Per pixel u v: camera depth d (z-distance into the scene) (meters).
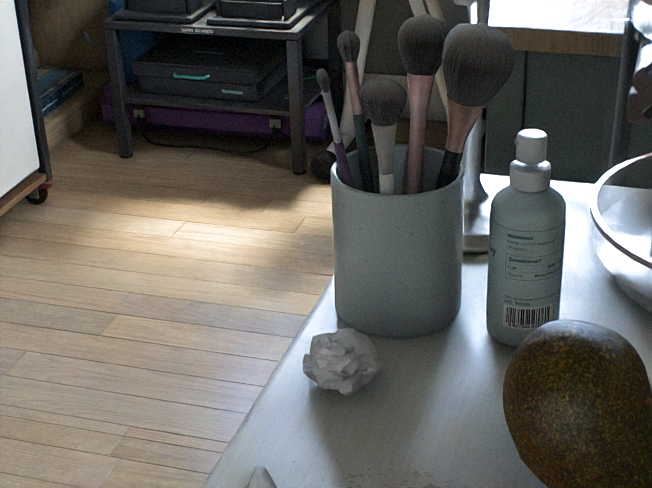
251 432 0.616
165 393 1.993
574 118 1.380
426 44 0.674
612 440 0.518
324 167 2.764
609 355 0.530
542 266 0.654
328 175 2.770
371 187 0.712
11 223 2.621
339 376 0.627
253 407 0.638
